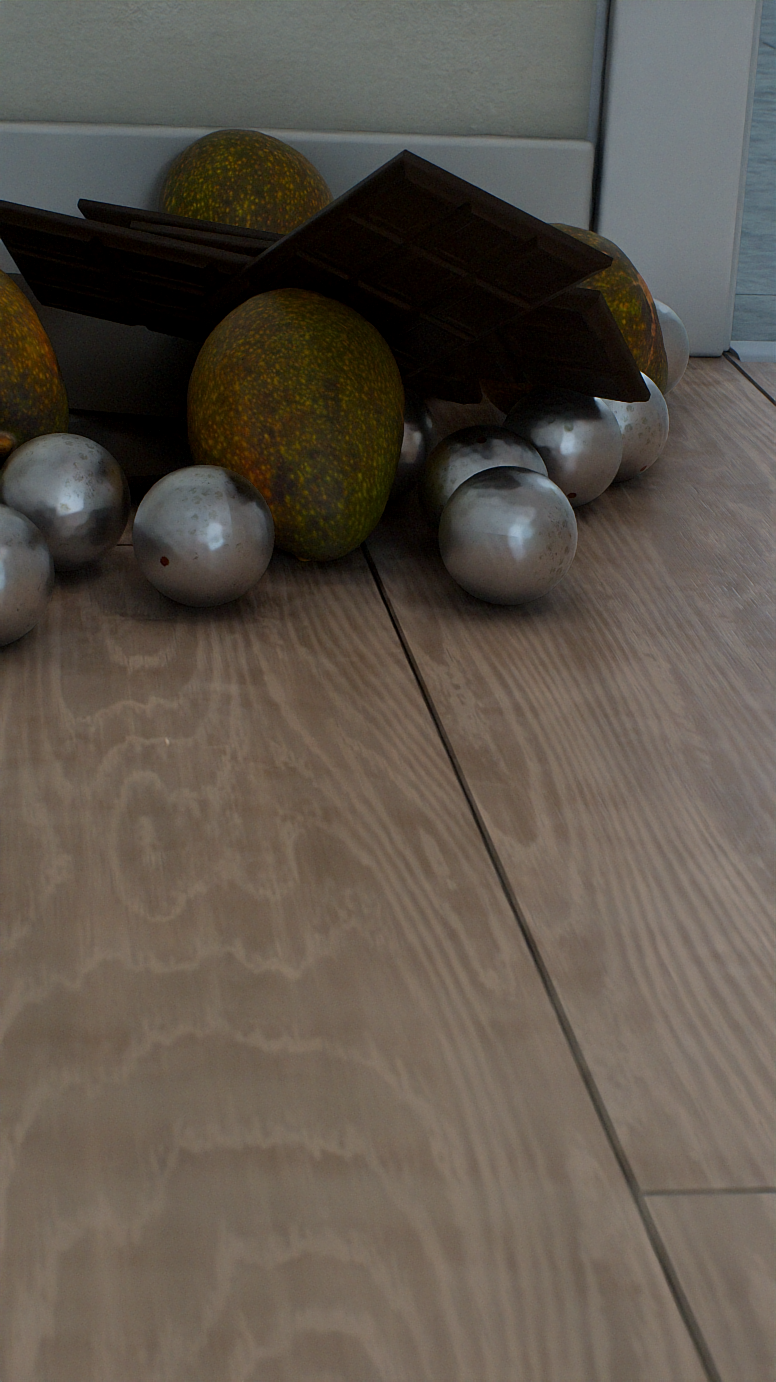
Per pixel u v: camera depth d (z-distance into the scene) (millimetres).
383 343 929
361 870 689
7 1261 515
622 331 1039
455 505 872
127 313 1029
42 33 1154
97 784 732
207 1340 494
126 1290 508
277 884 678
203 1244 524
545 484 872
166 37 1161
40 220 980
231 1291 509
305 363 904
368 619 868
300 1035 605
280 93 1175
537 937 657
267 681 812
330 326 913
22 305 944
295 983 628
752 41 1193
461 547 868
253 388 903
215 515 845
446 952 647
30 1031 600
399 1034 607
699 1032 616
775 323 1297
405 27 1172
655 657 849
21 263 1015
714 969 646
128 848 694
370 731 778
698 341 1221
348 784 741
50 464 873
